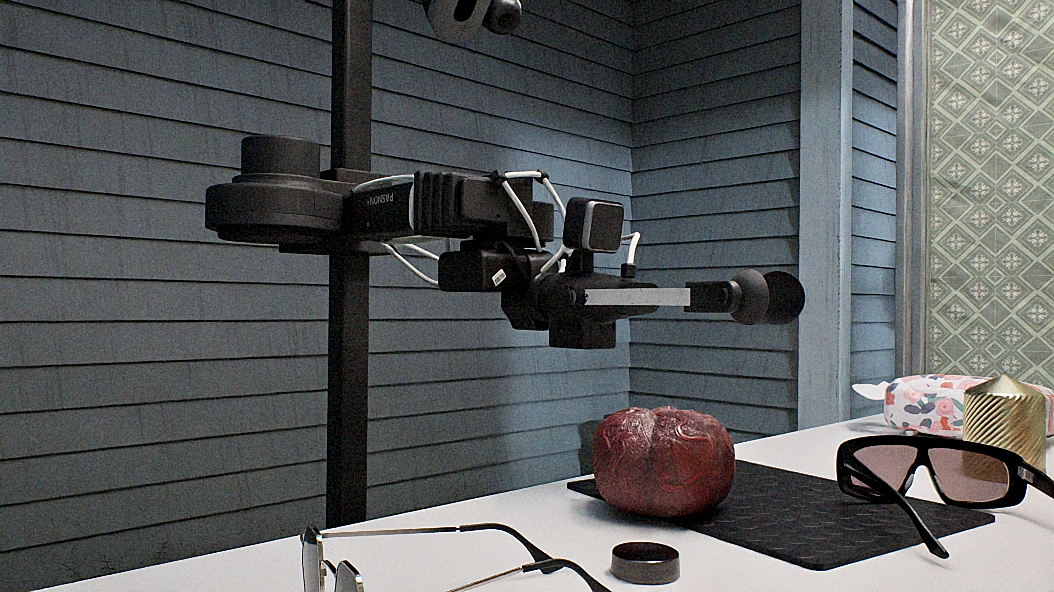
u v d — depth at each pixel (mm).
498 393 3147
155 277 2229
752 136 3296
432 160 2910
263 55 2453
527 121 3250
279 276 2492
